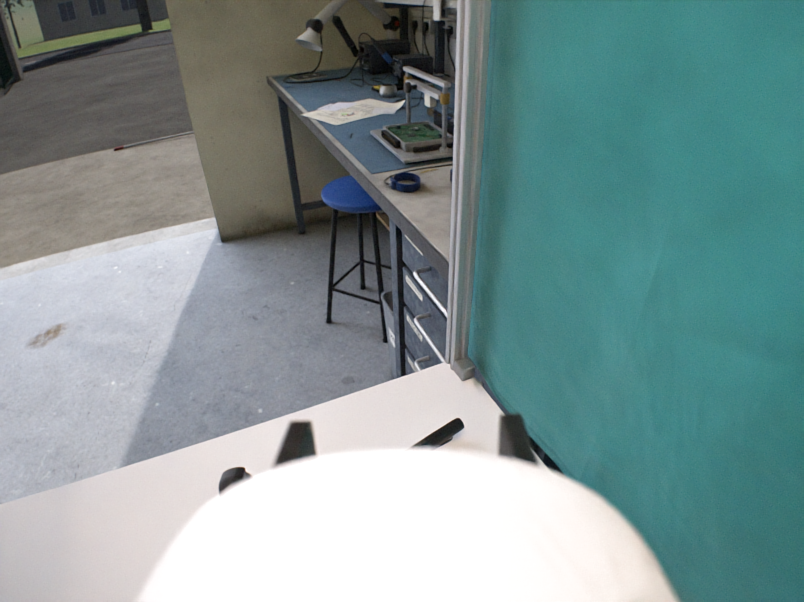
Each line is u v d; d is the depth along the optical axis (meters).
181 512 0.416
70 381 1.735
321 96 1.734
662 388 0.300
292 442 0.086
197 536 0.054
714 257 0.240
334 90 1.817
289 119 2.388
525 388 0.467
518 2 0.322
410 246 1.002
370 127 1.365
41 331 1.992
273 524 0.050
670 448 0.302
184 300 2.164
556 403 0.426
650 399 0.313
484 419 0.503
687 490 0.293
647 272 0.289
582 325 0.364
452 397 0.530
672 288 0.273
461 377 0.545
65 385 1.717
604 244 0.319
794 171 0.186
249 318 2.044
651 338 0.299
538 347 0.427
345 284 2.243
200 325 2.010
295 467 0.061
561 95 0.311
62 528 0.396
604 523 0.054
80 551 0.379
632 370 0.323
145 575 0.366
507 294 0.449
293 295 2.178
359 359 1.826
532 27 0.314
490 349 0.516
